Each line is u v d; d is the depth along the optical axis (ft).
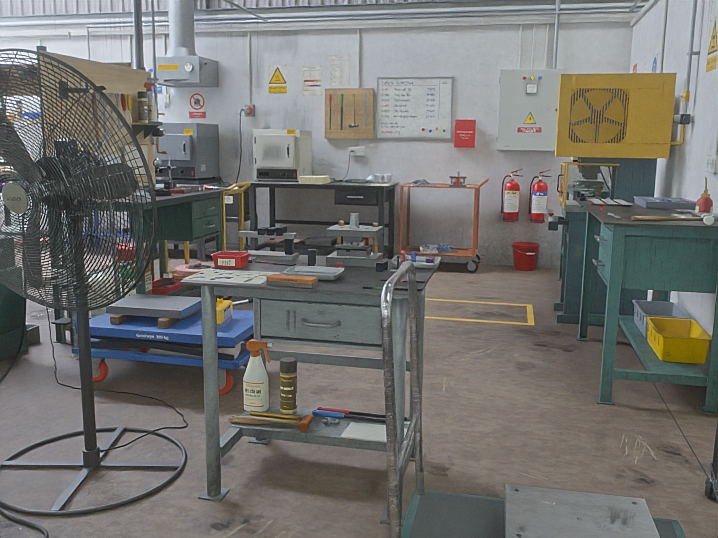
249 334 10.840
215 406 7.359
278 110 23.126
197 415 9.793
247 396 8.548
